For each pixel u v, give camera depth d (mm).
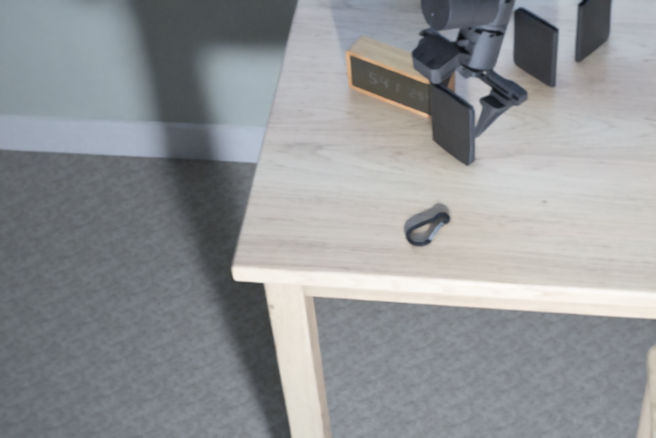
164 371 2558
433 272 1716
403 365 2531
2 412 2518
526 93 1720
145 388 2535
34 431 2486
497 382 2491
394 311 2614
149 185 2874
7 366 2588
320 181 1831
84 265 2742
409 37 2007
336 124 1899
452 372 2513
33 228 2817
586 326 2559
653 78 1918
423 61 1678
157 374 2554
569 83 1922
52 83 2822
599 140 1846
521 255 1724
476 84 1933
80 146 2933
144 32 2681
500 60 1962
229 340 2595
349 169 1841
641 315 1766
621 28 1992
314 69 1976
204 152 2893
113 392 2533
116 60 2748
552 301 1769
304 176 1838
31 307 2679
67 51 2748
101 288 2700
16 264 2755
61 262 2751
